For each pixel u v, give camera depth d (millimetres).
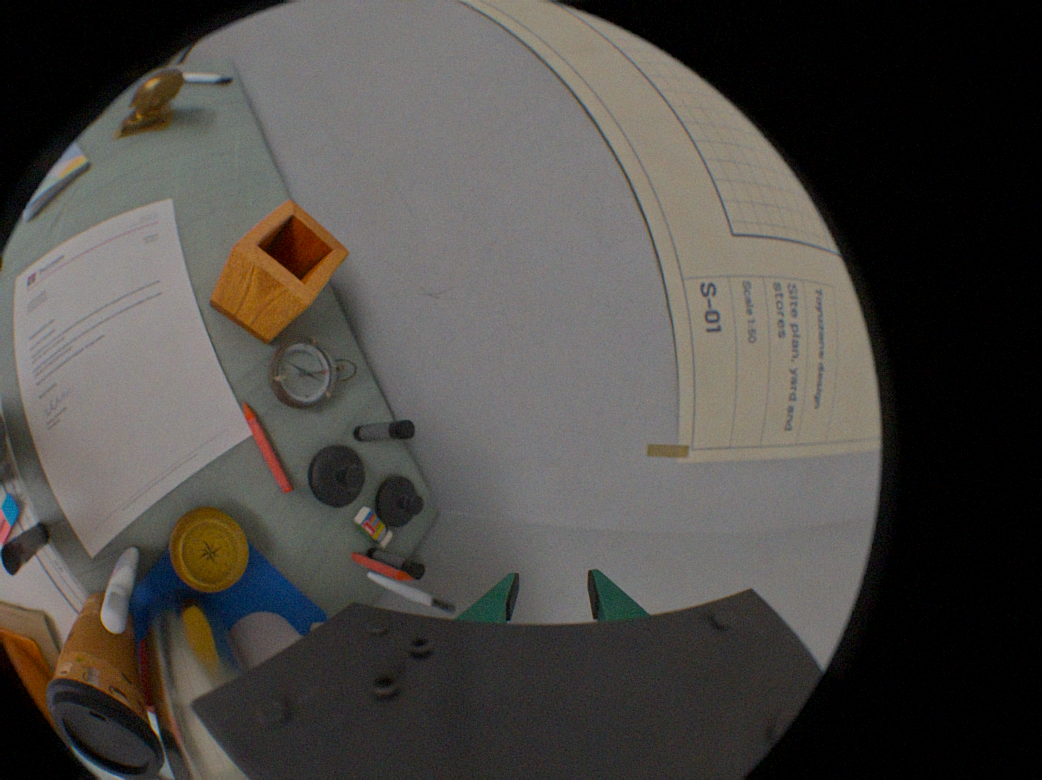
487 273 235
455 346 305
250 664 165
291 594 269
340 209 260
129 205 101
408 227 242
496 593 119
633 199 121
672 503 245
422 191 208
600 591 98
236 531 213
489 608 106
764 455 140
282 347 254
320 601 300
